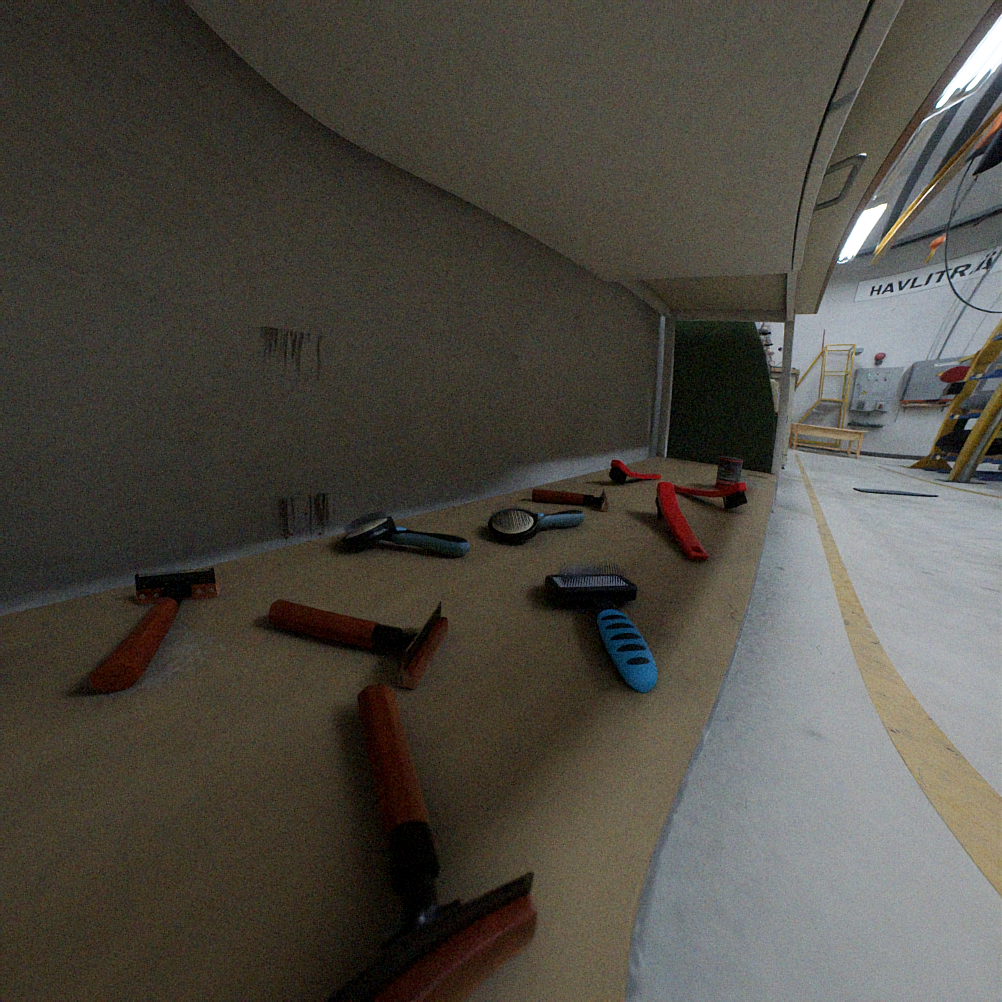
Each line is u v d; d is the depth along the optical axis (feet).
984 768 1.299
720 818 1.041
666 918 0.826
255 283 1.582
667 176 1.575
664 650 1.115
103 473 1.276
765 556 3.405
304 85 1.189
